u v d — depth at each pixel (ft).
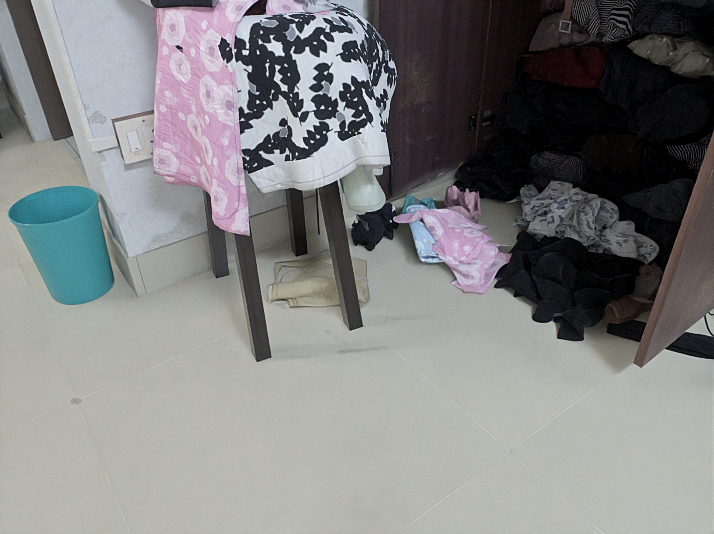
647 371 3.885
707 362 3.946
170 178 3.860
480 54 5.596
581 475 3.231
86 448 3.445
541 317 4.306
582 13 5.032
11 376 3.955
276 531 2.988
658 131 4.617
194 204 4.628
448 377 3.871
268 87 3.221
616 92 4.912
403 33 4.794
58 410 3.695
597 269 4.424
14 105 7.889
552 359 3.996
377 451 3.388
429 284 4.745
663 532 2.949
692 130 4.417
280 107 3.279
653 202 4.591
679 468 3.258
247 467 3.313
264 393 3.782
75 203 4.671
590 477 3.219
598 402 3.668
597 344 4.113
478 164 6.113
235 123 3.315
